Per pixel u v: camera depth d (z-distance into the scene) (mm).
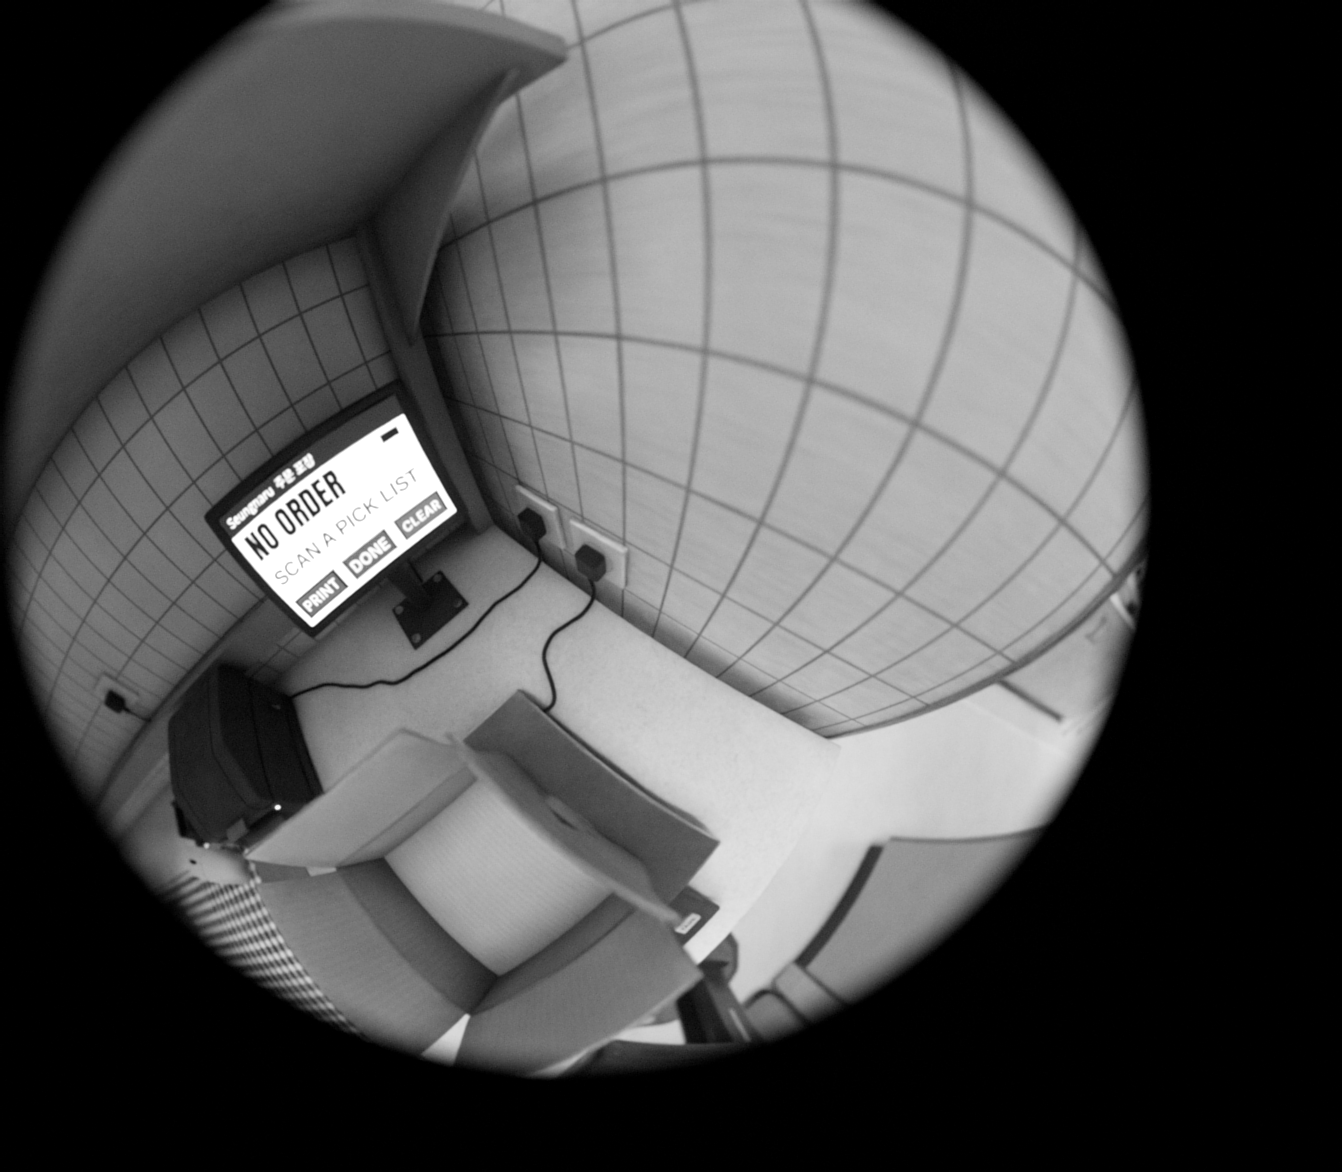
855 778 498
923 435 76
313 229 150
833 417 112
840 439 114
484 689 342
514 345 254
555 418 279
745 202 78
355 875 82
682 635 355
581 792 205
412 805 140
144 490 117
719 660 326
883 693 147
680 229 107
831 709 211
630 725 291
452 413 457
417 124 74
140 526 115
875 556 123
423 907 89
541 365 247
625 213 118
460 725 304
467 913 93
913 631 111
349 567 268
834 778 541
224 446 208
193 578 193
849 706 187
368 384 345
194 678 163
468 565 506
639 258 133
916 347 62
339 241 216
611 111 72
